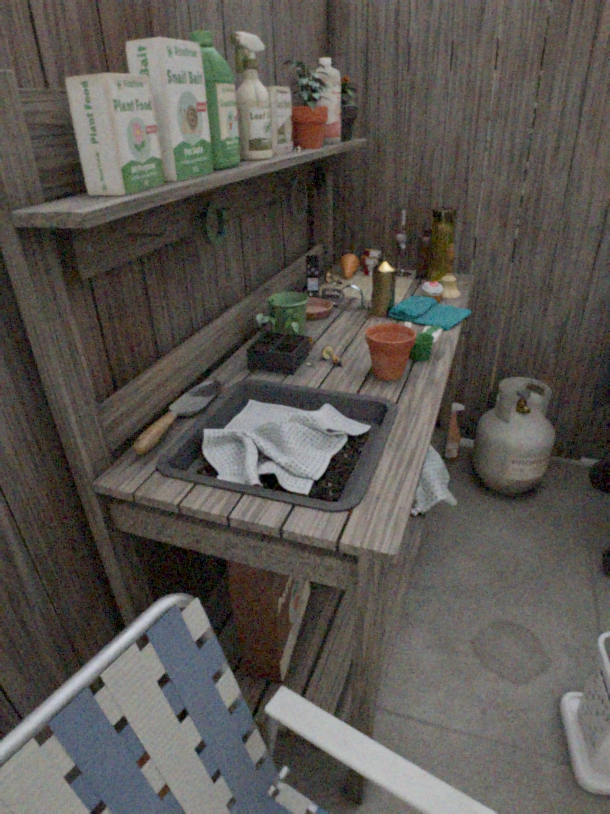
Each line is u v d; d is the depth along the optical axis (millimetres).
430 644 1542
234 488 844
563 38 1541
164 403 1083
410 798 654
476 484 2178
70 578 981
